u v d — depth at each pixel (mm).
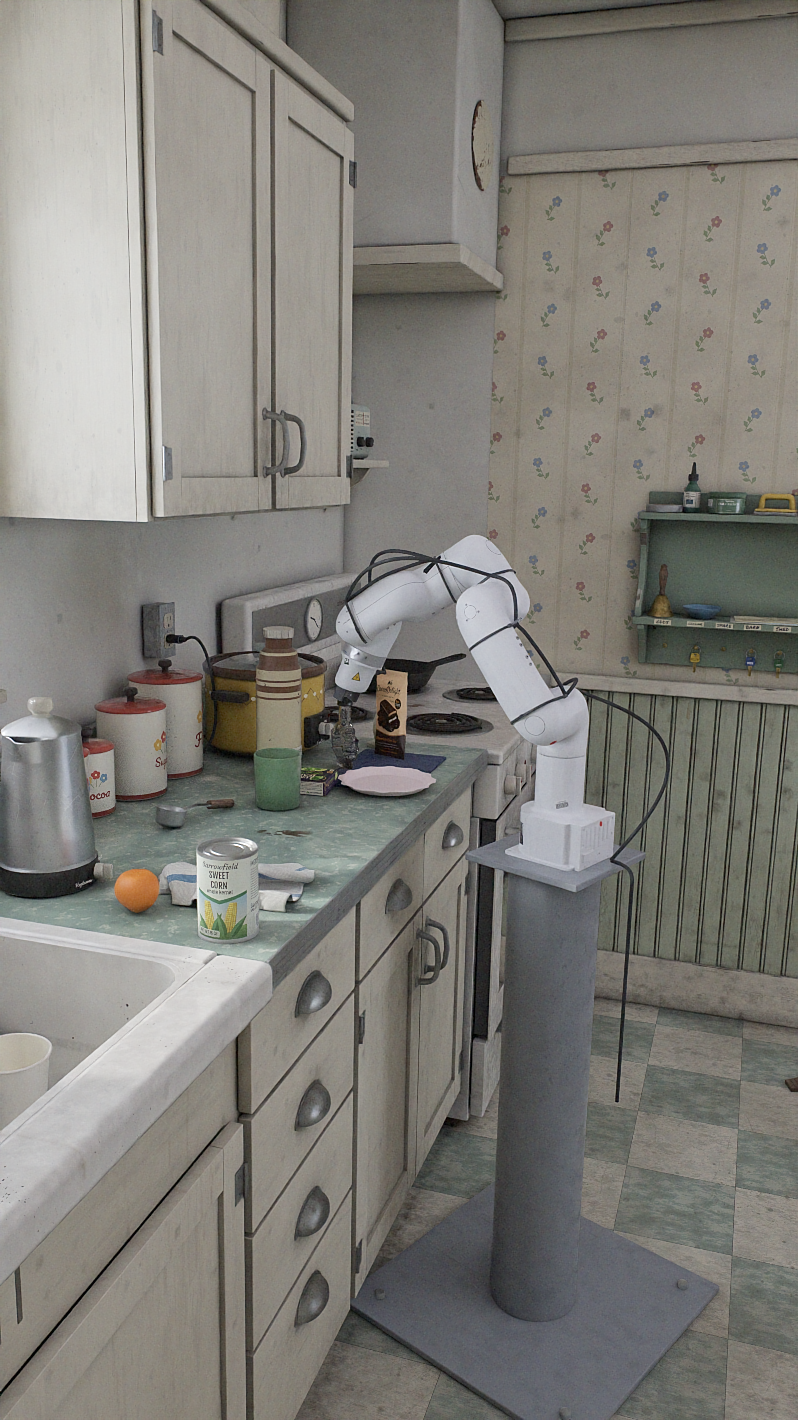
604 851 1869
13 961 1401
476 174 2691
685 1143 2578
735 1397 1872
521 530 3095
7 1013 1414
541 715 1728
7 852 1524
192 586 2414
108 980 1362
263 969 1318
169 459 1634
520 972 1893
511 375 3020
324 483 2216
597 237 2886
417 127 2565
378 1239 2014
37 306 1619
